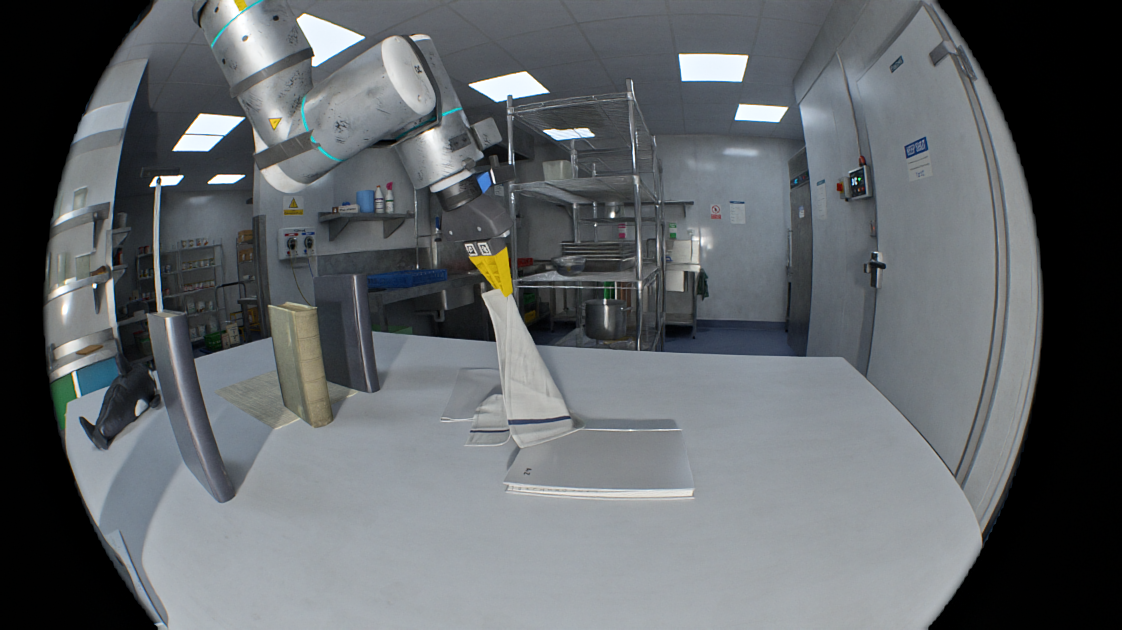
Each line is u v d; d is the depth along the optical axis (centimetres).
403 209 358.6
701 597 23.5
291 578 23.4
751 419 55.0
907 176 94.4
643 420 59.4
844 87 145.7
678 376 78.2
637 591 25.6
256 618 16.7
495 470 46.8
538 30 210.9
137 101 113.1
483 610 24.2
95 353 71.6
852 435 43.0
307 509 34.6
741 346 402.9
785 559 25.0
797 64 207.7
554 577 28.2
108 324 99.3
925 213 85.0
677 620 21.5
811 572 22.1
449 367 90.4
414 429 58.1
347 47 194.5
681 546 30.5
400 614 22.6
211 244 484.2
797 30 159.5
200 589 16.0
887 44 73.6
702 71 261.7
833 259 213.4
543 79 299.8
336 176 274.0
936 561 12.7
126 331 226.6
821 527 27.5
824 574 21.1
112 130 66.1
